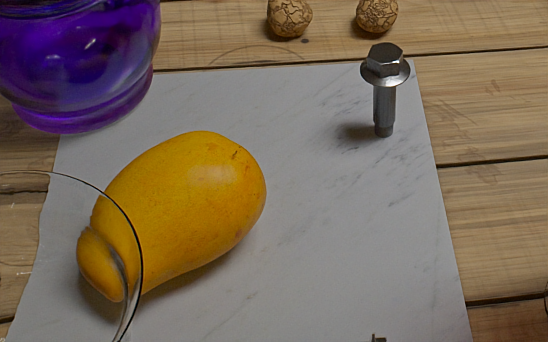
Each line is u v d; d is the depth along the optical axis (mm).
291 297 445
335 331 429
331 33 628
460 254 473
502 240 482
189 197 427
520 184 516
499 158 534
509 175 522
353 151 532
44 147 526
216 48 610
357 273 459
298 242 474
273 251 469
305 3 619
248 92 572
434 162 526
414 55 613
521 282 458
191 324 428
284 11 608
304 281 453
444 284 454
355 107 563
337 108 562
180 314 433
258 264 461
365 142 538
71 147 525
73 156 519
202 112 555
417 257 468
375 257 468
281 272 457
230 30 627
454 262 466
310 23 636
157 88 572
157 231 417
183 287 446
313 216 490
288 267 460
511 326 436
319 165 522
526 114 565
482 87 585
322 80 584
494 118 561
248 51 609
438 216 492
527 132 552
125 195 427
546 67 603
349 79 585
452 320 436
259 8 649
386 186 510
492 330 434
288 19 608
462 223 491
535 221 493
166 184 428
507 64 605
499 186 514
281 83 580
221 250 439
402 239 478
